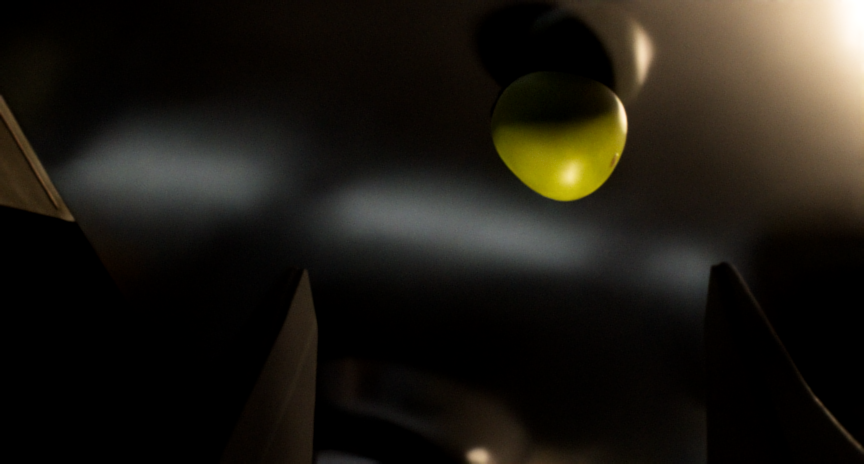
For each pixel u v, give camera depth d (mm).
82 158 273
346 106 213
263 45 206
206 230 281
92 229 309
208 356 360
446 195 227
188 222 281
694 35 164
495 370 289
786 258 202
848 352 221
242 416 98
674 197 200
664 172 195
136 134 252
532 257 235
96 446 693
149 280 324
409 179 227
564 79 172
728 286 110
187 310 332
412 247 250
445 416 328
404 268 260
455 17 181
